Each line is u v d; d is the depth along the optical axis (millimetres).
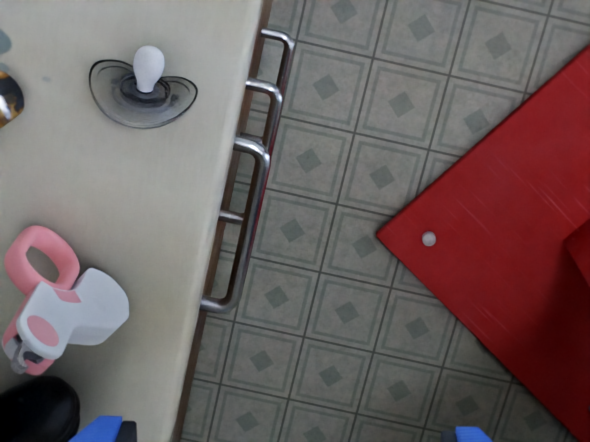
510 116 1306
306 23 1289
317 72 1308
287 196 1364
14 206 550
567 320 1393
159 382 581
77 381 583
